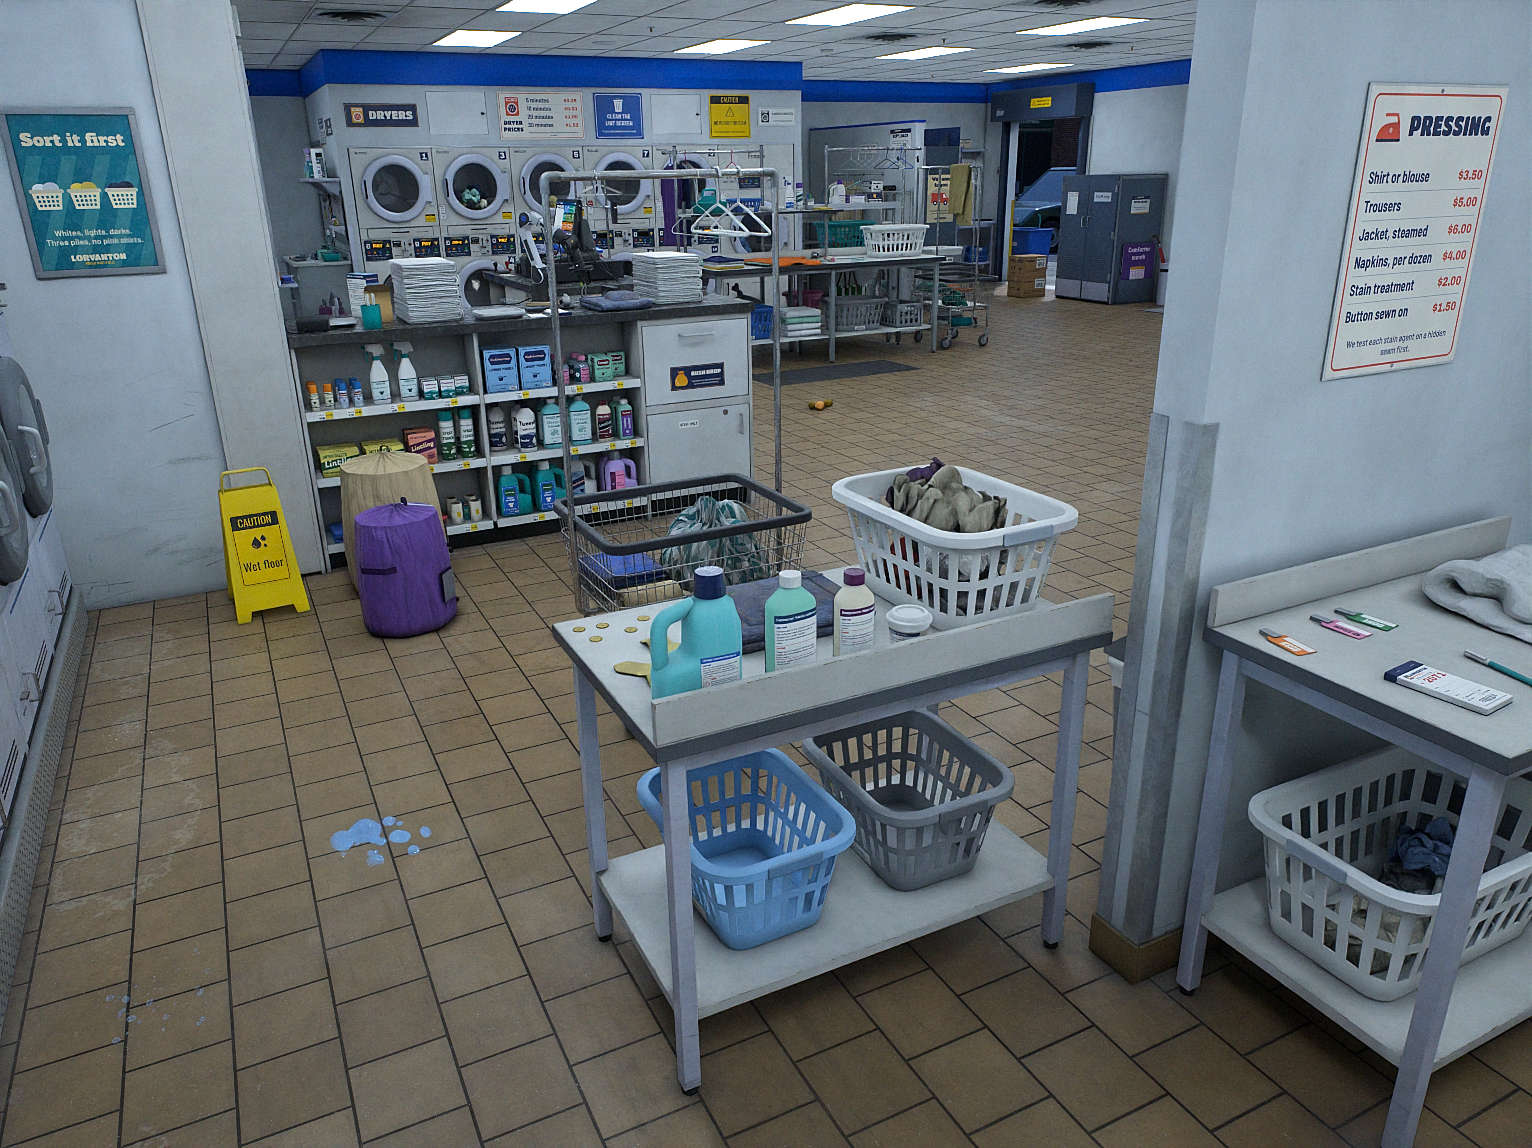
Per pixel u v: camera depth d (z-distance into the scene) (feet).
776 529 12.266
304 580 16.012
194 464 15.070
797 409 26.770
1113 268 44.935
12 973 8.092
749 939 7.220
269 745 11.362
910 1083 7.016
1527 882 7.210
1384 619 6.867
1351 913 6.541
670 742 5.939
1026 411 26.068
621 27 30.364
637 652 7.077
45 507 12.622
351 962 8.196
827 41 34.664
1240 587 6.780
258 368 14.977
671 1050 7.317
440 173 36.668
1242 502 6.787
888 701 6.551
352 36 31.168
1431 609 7.004
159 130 13.723
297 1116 6.859
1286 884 6.949
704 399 18.263
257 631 14.236
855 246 36.050
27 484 12.078
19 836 9.001
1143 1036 7.357
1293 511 7.039
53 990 7.971
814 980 7.923
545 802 10.234
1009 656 6.916
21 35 12.835
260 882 9.150
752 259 32.512
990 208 54.987
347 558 15.427
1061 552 16.557
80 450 14.403
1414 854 7.233
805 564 16.264
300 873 9.258
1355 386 6.936
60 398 14.123
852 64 42.511
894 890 7.844
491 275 24.004
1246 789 7.755
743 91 40.492
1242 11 5.716
